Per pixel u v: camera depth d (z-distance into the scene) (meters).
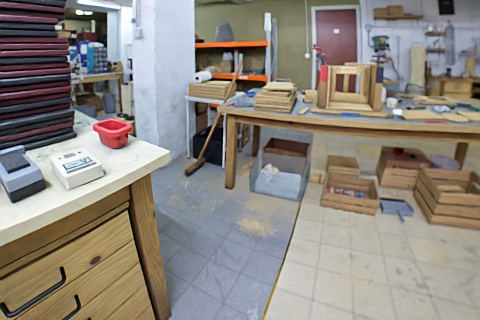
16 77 0.412
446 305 0.306
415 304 0.360
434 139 0.741
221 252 0.921
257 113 1.376
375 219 0.910
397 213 0.872
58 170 0.314
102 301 0.314
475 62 1.726
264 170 1.652
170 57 2.076
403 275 0.493
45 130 0.465
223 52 4.550
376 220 0.899
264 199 1.407
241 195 1.491
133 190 0.440
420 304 0.352
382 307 0.402
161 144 1.964
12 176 0.237
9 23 0.386
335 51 3.231
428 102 1.032
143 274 0.475
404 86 2.502
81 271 0.294
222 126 2.559
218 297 0.625
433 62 2.180
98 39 6.840
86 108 3.655
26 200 0.243
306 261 0.762
